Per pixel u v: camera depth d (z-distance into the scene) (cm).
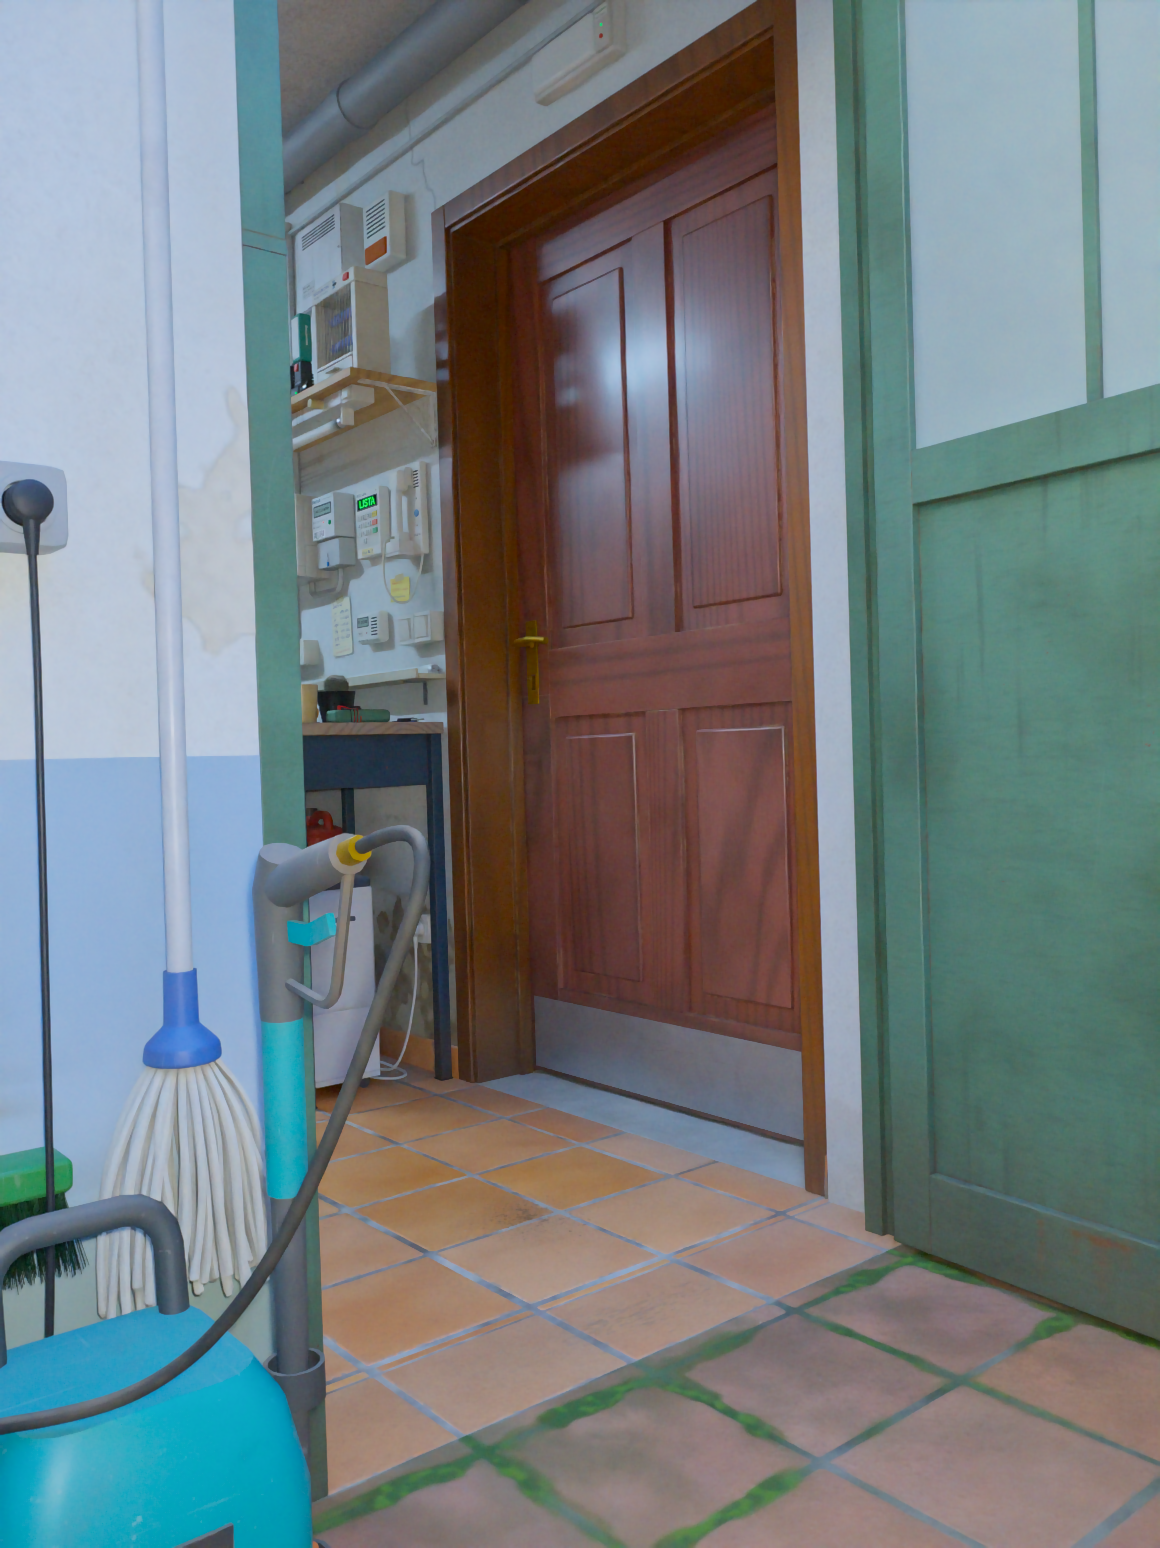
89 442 117.1
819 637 211.3
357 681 318.7
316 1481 131.2
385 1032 328.8
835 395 206.9
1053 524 167.3
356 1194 224.4
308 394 302.3
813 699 213.8
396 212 307.3
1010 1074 175.8
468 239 297.7
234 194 126.3
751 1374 155.3
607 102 249.0
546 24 264.8
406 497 309.7
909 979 187.9
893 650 188.2
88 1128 116.6
